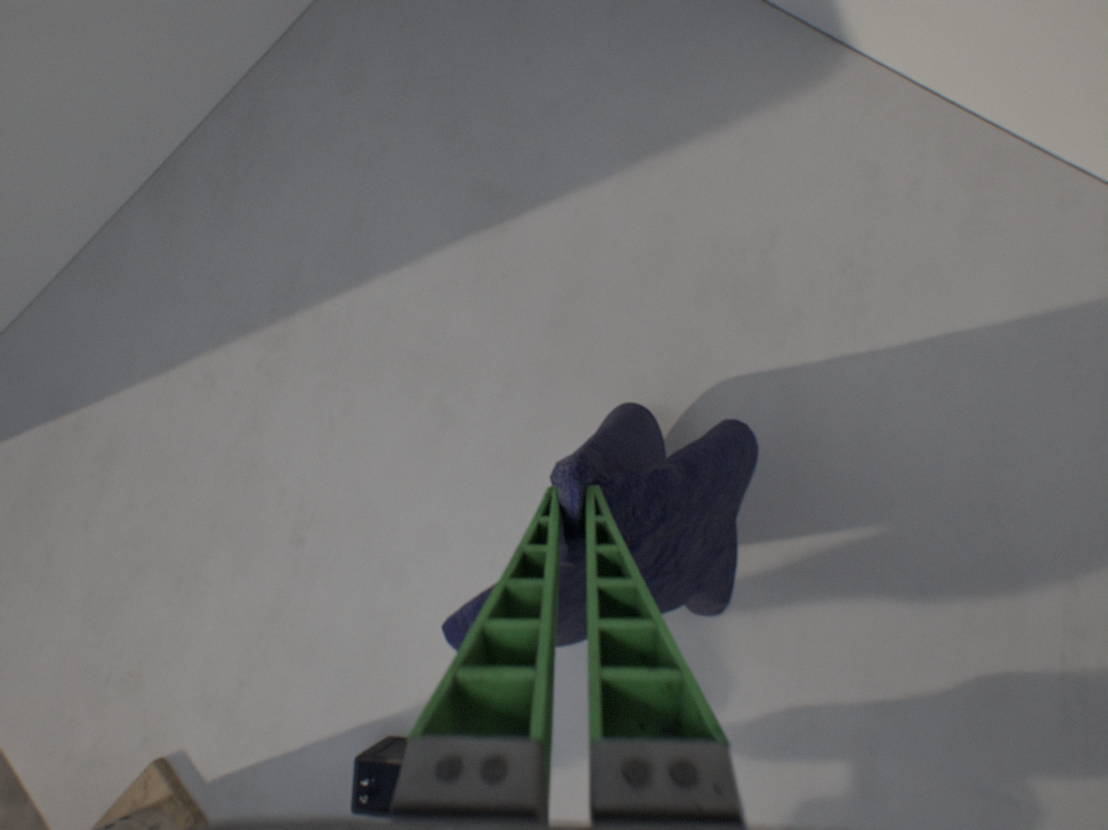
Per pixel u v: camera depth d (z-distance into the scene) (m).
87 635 0.726
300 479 0.717
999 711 0.546
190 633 0.703
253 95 0.852
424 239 0.753
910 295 0.633
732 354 0.654
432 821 0.095
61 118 0.738
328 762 0.644
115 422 0.782
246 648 0.687
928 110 0.670
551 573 0.158
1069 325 0.600
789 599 0.595
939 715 0.553
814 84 0.701
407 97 0.803
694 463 0.251
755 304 0.661
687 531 0.264
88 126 0.763
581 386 0.678
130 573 0.733
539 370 0.691
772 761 0.569
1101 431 0.576
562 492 0.189
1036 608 0.556
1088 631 0.546
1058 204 0.625
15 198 0.757
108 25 0.715
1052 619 0.553
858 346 0.632
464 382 0.704
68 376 0.810
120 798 0.662
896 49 0.664
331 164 0.803
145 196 0.850
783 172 0.686
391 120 0.800
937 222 0.643
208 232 0.817
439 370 0.713
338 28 0.848
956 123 0.661
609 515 0.182
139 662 0.707
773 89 0.709
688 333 0.668
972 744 0.544
